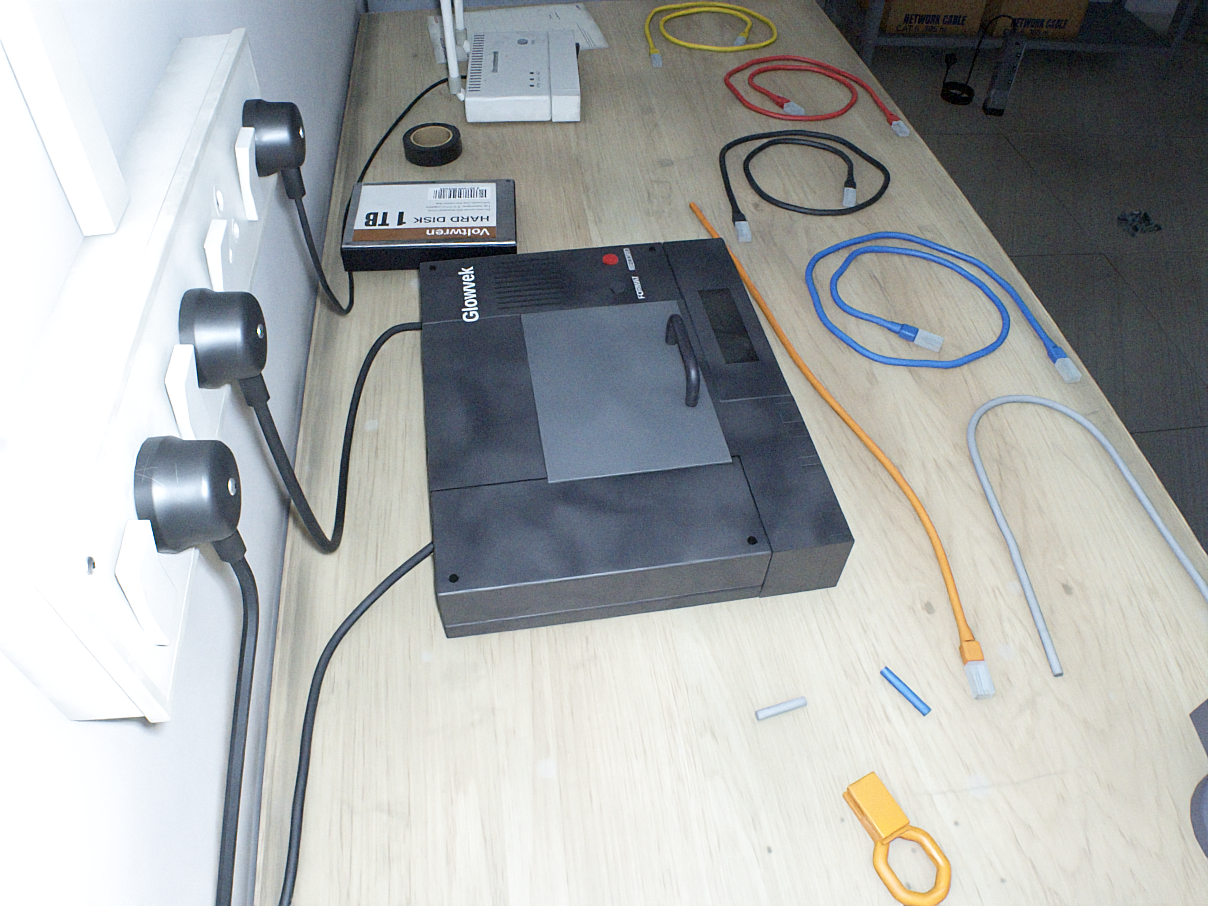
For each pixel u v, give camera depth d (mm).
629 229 789
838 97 972
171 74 395
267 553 525
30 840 235
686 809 454
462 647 514
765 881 430
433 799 455
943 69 2823
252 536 497
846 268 754
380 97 949
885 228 802
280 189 627
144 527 248
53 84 263
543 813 451
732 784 463
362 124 909
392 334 653
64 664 243
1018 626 529
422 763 467
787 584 530
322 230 779
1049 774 466
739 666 509
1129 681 504
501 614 501
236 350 318
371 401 643
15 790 232
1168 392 1825
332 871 428
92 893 266
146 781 321
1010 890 425
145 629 259
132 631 252
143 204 322
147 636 262
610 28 1078
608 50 1035
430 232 734
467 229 739
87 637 230
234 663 442
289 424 608
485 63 937
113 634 238
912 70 2804
